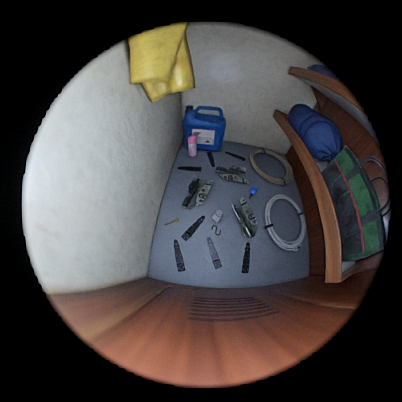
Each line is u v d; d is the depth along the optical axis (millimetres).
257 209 787
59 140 77
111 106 183
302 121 427
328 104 318
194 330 150
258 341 98
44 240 62
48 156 62
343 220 245
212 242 679
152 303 244
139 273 478
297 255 645
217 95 671
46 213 75
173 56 140
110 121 209
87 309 86
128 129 303
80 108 92
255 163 934
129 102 246
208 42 240
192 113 714
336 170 281
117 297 209
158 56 119
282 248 656
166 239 673
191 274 595
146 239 576
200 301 330
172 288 439
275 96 565
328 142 330
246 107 731
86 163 176
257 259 642
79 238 169
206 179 871
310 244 660
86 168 180
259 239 697
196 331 147
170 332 129
